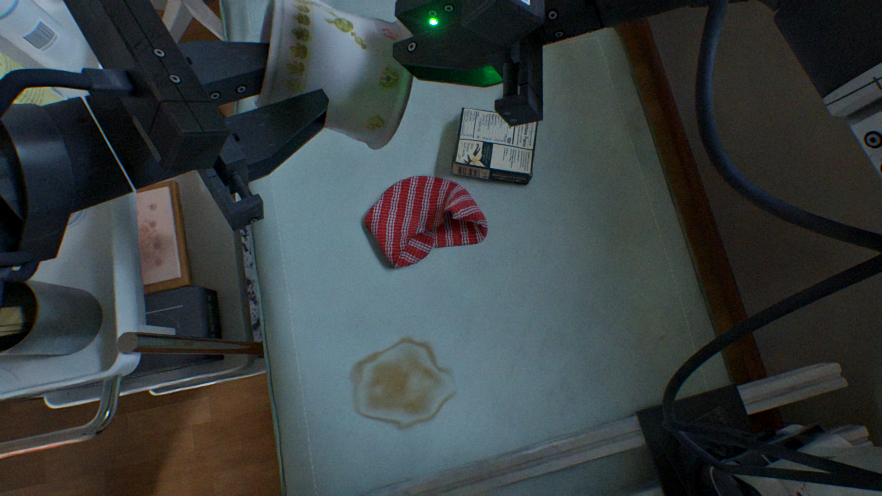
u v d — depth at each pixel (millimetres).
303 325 643
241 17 747
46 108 255
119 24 226
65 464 1243
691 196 1388
